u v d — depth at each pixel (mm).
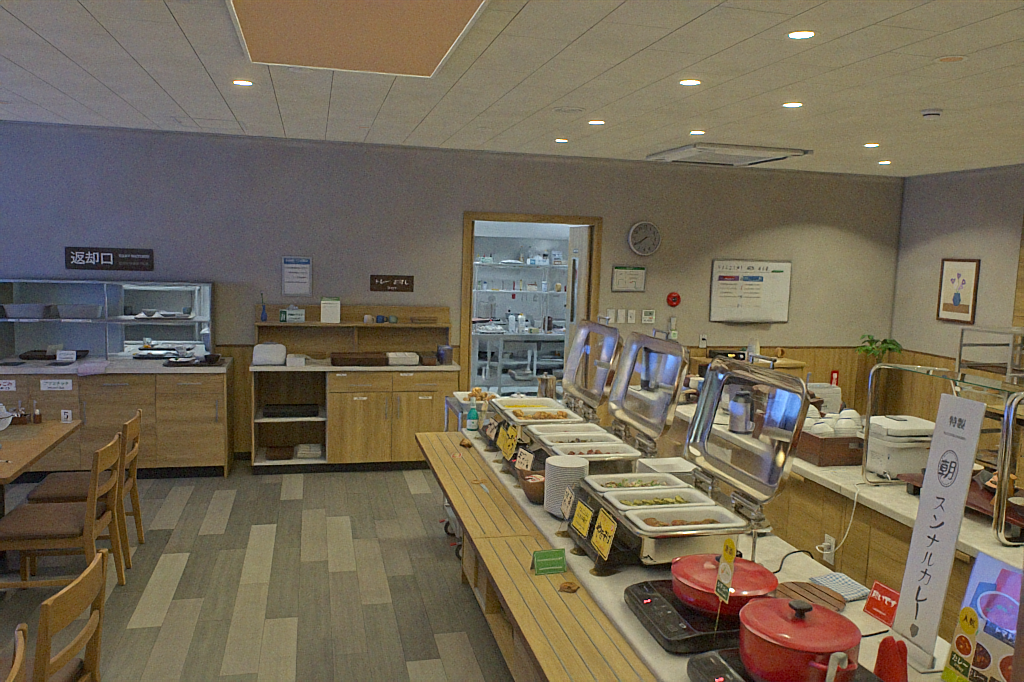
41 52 3631
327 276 6527
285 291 6458
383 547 4741
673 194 7166
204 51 3509
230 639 3587
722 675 1686
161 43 3391
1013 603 1681
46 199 5972
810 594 2189
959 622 1787
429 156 6610
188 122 5649
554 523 2741
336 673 3332
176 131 6122
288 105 4817
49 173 5957
